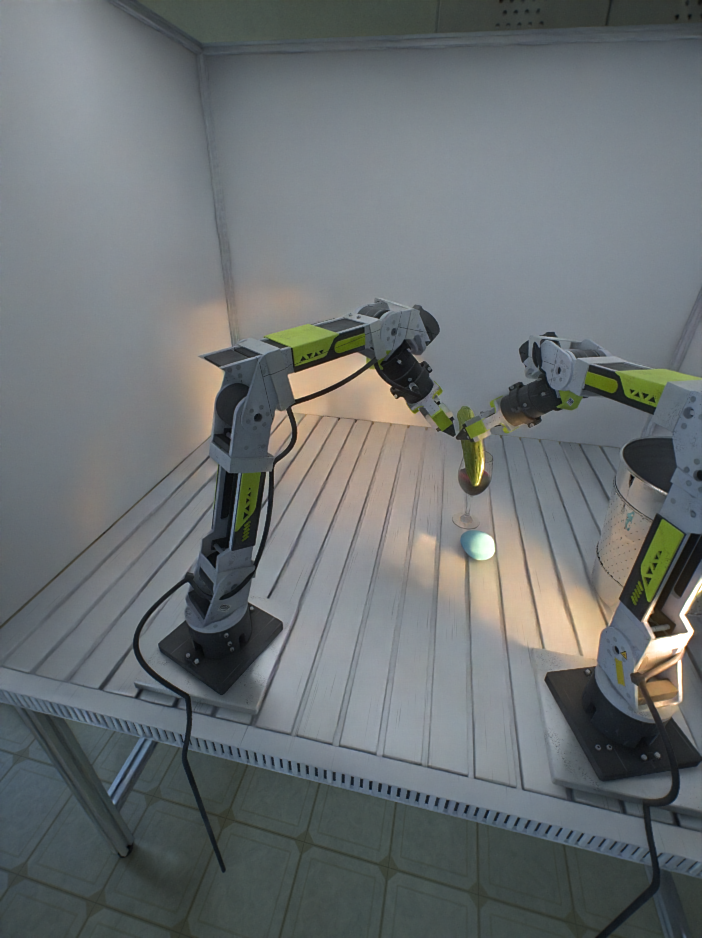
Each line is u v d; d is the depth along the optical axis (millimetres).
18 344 713
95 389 887
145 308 1004
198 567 652
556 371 625
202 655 669
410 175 1119
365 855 1146
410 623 768
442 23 1180
